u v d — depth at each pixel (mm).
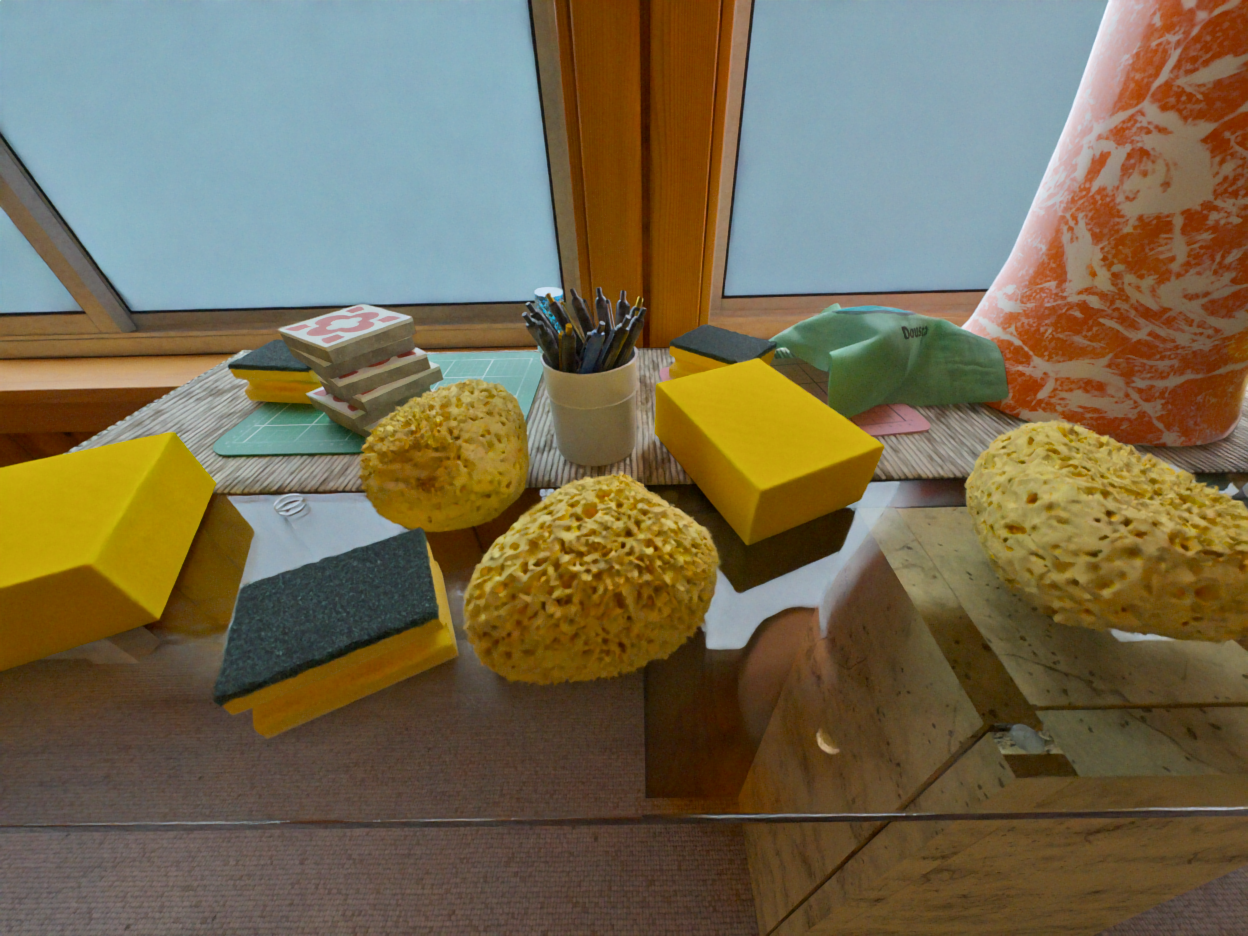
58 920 712
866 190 629
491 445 300
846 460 297
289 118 575
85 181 617
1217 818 246
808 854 471
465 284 706
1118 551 203
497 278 701
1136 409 377
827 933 490
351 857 765
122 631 264
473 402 315
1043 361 407
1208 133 295
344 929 696
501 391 348
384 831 793
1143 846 280
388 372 403
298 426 442
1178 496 220
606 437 366
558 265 689
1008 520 242
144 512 286
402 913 709
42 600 236
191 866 761
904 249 678
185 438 433
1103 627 218
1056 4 514
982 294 717
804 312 726
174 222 649
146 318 733
